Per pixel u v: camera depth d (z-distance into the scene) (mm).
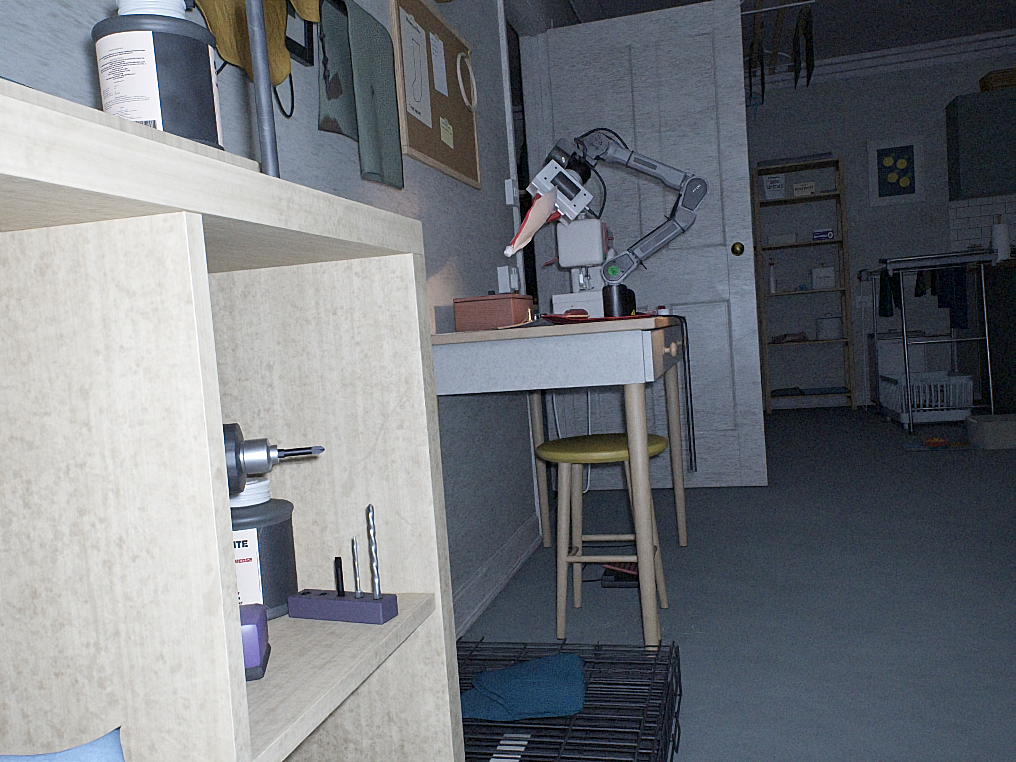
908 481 3555
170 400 509
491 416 2576
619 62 3675
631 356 1750
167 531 516
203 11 1138
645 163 2176
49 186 405
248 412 891
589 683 1511
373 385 854
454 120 2373
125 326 513
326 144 1621
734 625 2059
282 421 882
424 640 861
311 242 691
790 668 1793
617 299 2199
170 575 517
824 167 6279
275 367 880
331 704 636
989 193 5855
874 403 6326
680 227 2173
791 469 4008
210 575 511
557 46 3723
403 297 840
